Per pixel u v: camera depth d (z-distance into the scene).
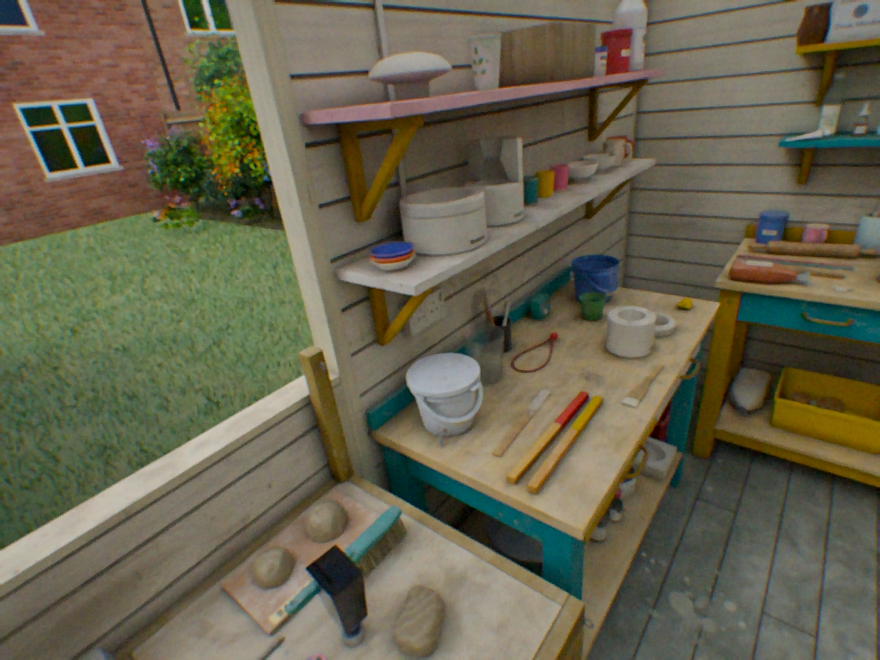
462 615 0.849
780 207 2.118
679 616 1.591
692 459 2.213
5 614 0.718
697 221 2.347
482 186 1.233
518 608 0.850
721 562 1.753
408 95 0.942
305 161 0.951
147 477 0.885
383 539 0.995
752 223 2.208
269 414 1.028
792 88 1.929
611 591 1.483
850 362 2.200
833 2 1.762
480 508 1.175
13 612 0.725
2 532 2.236
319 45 0.922
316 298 1.067
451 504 1.708
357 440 1.245
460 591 0.890
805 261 1.893
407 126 0.881
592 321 1.697
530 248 1.773
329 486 1.171
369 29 1.005
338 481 1.183
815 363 2.289
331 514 1.011
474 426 1.239
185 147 8.860
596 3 1.760
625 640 1.541
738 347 2.396
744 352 2.468
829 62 1.716
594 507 0.969
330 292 1.071
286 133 0.906
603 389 1.326
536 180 1.393
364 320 1.174
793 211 2.095
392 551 0.983
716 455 2.220
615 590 1.484
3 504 2.423
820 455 1.892
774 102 1.982
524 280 1.780
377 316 1.180
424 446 1.188
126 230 8.397
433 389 1.131
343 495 1.120
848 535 1.792
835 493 1.966
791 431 2.022
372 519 1.048
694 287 2.486
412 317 1.251
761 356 2.425
